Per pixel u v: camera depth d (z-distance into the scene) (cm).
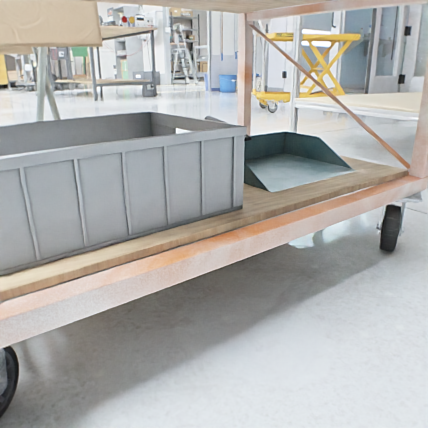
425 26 776.3
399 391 46.0
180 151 47.4
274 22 581.0
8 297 36.9
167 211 48.5
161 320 60.1
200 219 52.6
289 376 48.9
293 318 60.4
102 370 50.0
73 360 51.7
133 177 44.6
